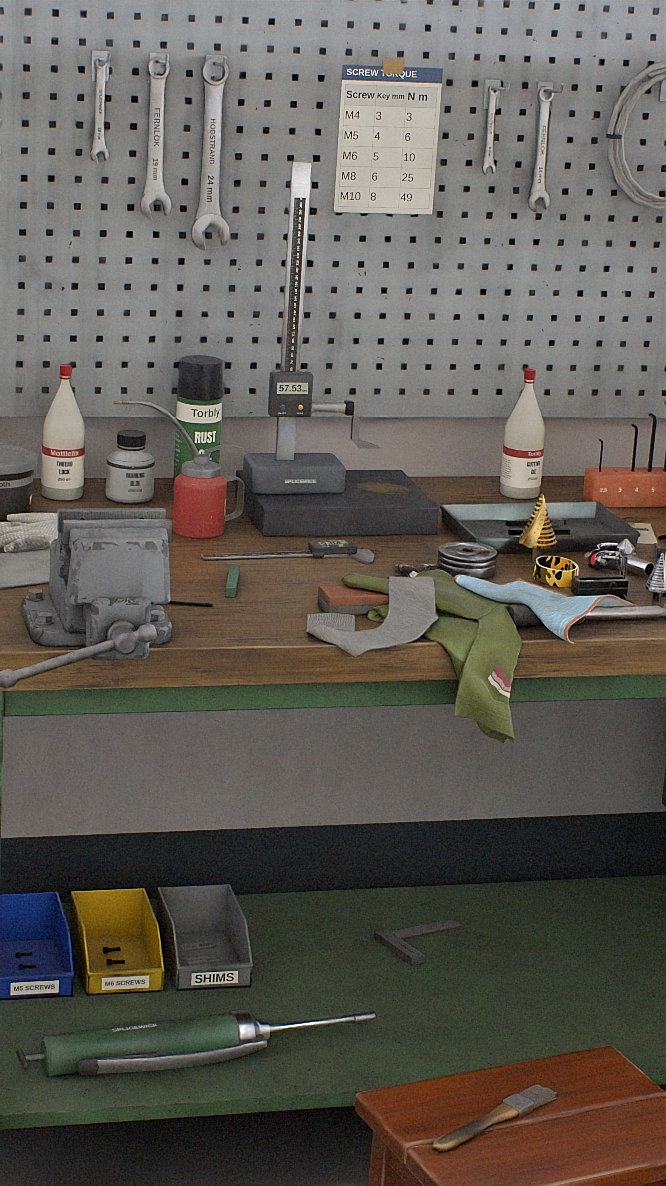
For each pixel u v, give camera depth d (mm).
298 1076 3323
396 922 3798
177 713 3791
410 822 3947
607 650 3069
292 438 3466
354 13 3465
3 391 3520
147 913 3632
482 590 3125
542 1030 3491
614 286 3689
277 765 3860
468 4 3500
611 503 3639
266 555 3295
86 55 3396
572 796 4002
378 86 3506
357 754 3886
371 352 3632
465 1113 2723
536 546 3328
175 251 3514
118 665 2922
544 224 3632
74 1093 3243
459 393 3685
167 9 3402
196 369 3485
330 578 3229
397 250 3591
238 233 3527
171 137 3460
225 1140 3498
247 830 3883
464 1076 2803
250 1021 3350
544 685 3115
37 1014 3444
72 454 3476
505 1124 2707
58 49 3384
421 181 3566
